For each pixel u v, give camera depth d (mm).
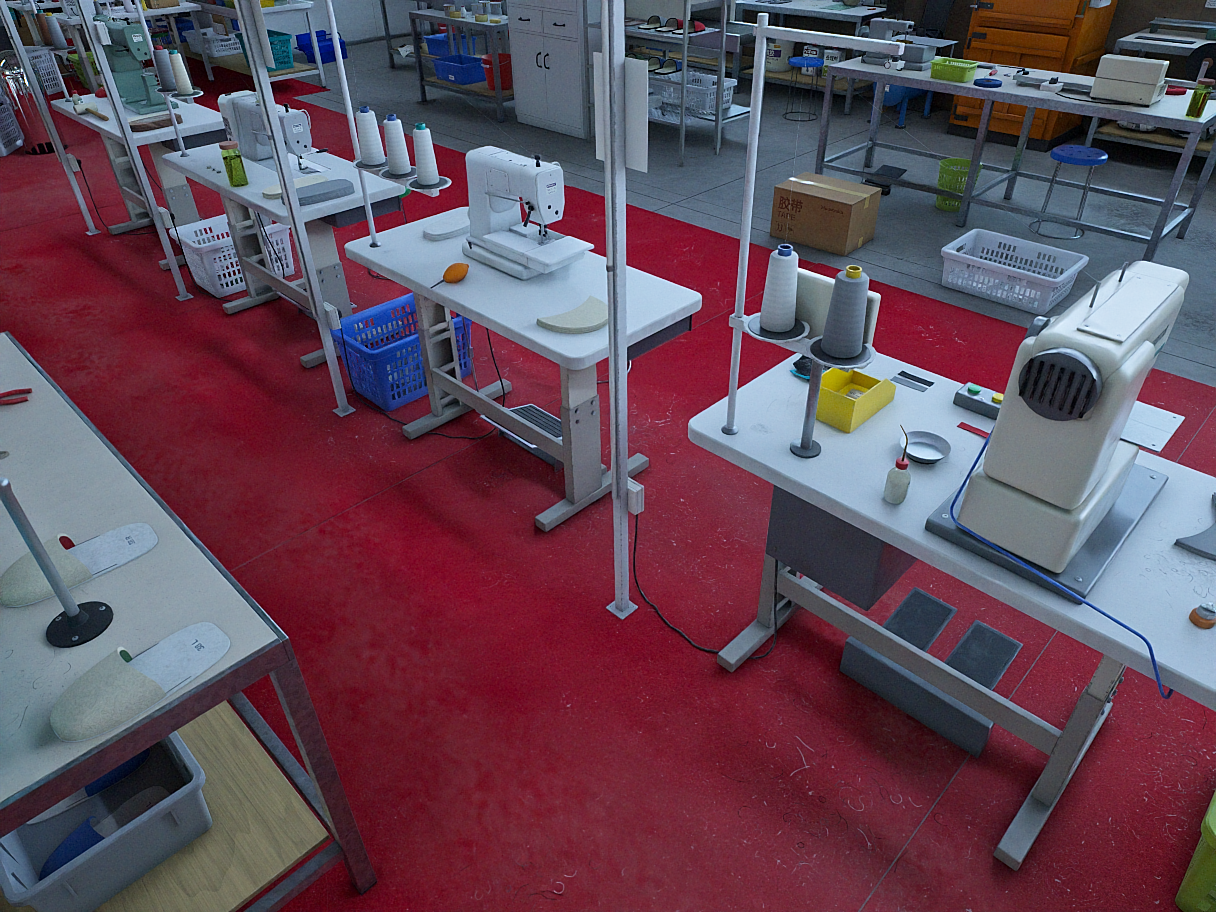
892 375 2094
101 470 1735
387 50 9990
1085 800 1956
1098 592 1469
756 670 2282
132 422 3340
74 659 1321
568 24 6262
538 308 2433
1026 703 2182
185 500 2924
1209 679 1312
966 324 3956
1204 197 5381
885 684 2169
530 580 2578
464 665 2308
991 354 3714
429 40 8569
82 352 3829
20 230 5137
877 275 4435
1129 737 2094
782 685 2239
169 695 1260
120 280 4495
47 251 4849
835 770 2028
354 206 3278
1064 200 5365
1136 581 1491
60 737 1194
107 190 5756
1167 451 3096
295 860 1660
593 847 1877
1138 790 1975
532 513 2844
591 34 6307
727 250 4740
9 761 1171
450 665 2308
